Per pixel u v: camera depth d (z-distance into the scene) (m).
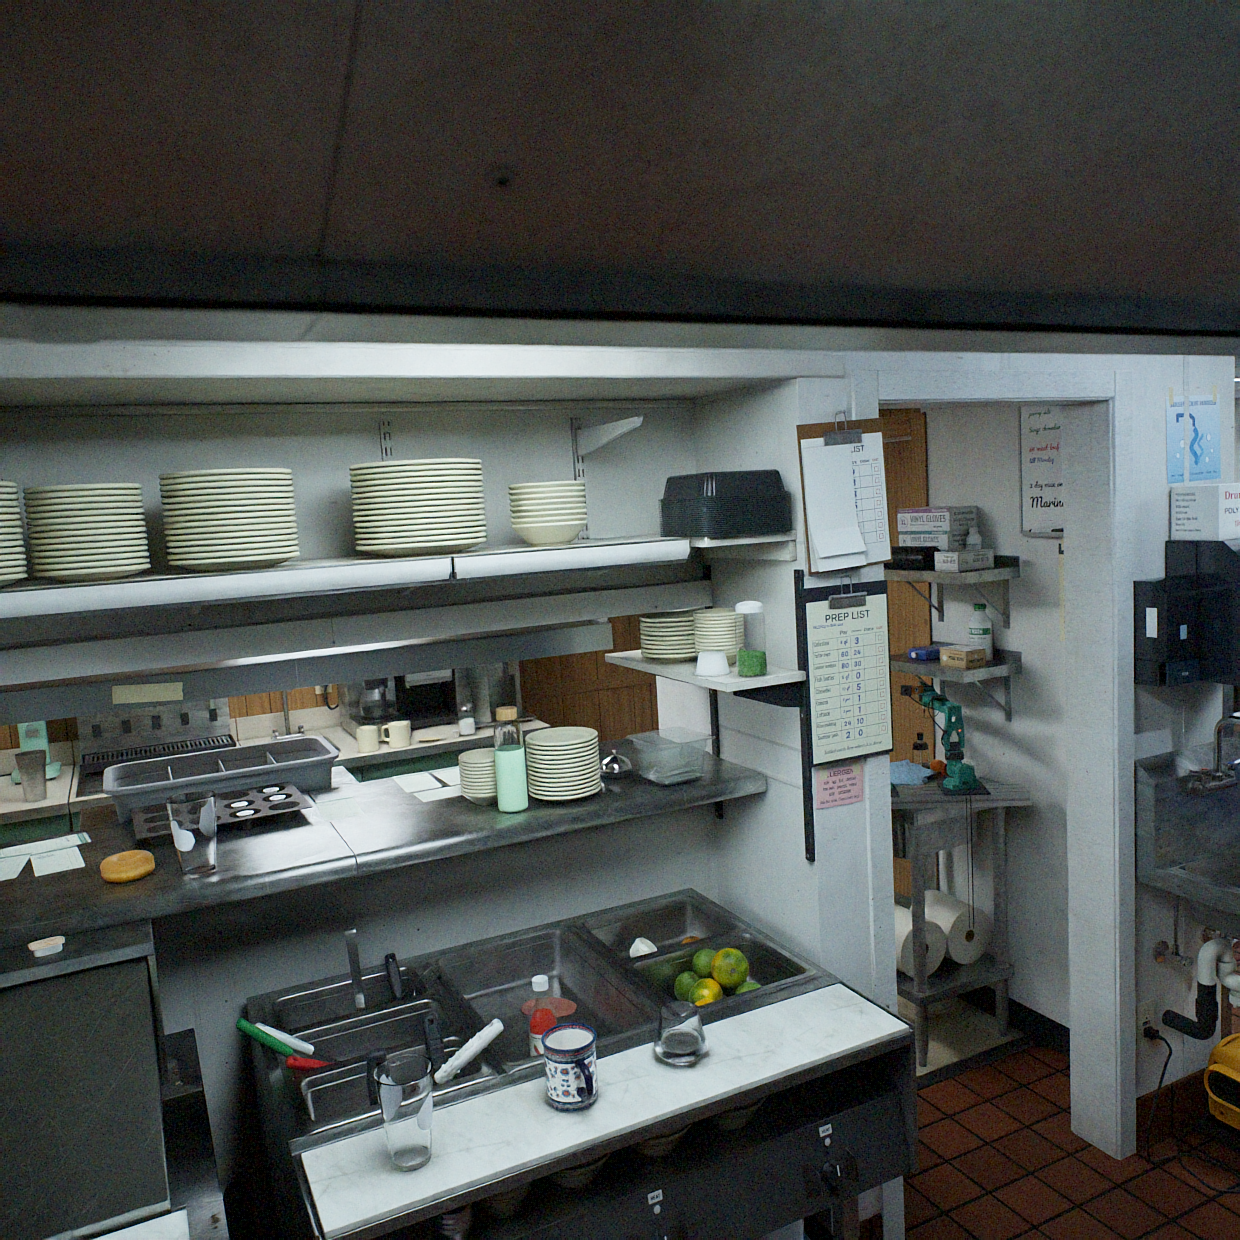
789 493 2.243
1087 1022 2.860
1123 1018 2.776
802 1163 1.849
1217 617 2.614
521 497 2.086
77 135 0.318
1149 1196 2.670
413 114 0.344
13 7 0.278
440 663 2.363
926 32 0.371
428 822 2.201
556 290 0.435
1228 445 2.812
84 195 0.339
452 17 0.316
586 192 0.398
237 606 2.119
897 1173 1.932
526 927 2.474
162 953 2.117
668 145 0.387
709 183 0.412
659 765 2.385
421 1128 1.560
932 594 3.674
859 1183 1.894
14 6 0.278
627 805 2.269
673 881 2.647
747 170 0.411
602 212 0.411
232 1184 2.188
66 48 0.293
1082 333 0.576
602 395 2.352
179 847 1.929
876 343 0.567
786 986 2.075
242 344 1.691
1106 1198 2.672
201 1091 1.753
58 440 1.968
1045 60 0.400
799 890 2.366
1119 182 0.485
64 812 3.710
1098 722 2.725
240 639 2.087
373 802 2.383
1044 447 3.160
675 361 2.035
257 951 2.201
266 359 1.701
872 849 2.346
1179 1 0.390
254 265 0.382
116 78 0.305
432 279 0.412
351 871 2.005
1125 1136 2.815
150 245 0.365
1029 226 0.498
